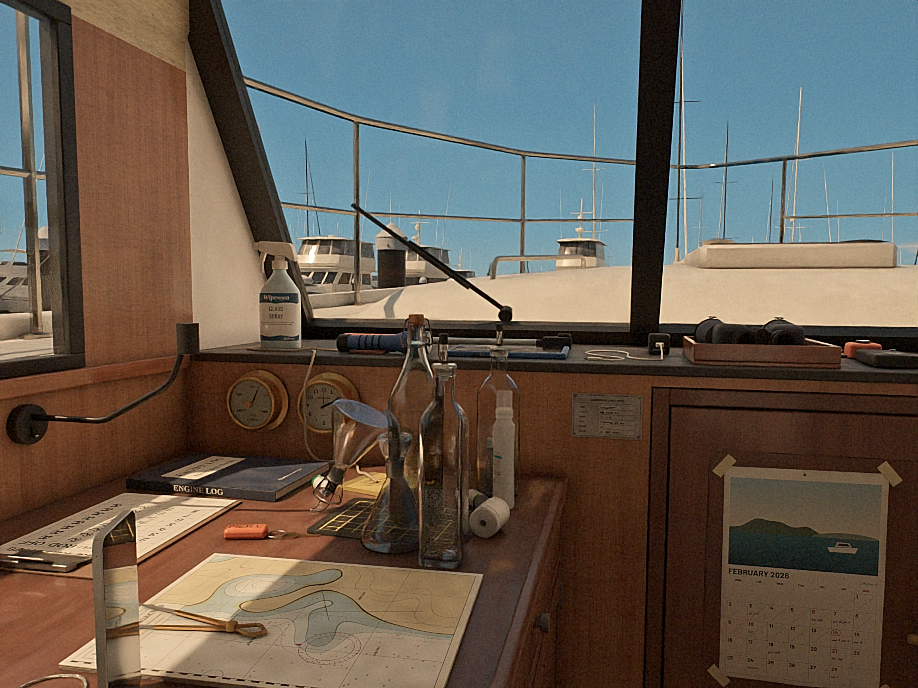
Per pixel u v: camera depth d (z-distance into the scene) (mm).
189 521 1032
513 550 936
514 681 631
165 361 1400
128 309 1310
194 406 1492
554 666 1245
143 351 1355
